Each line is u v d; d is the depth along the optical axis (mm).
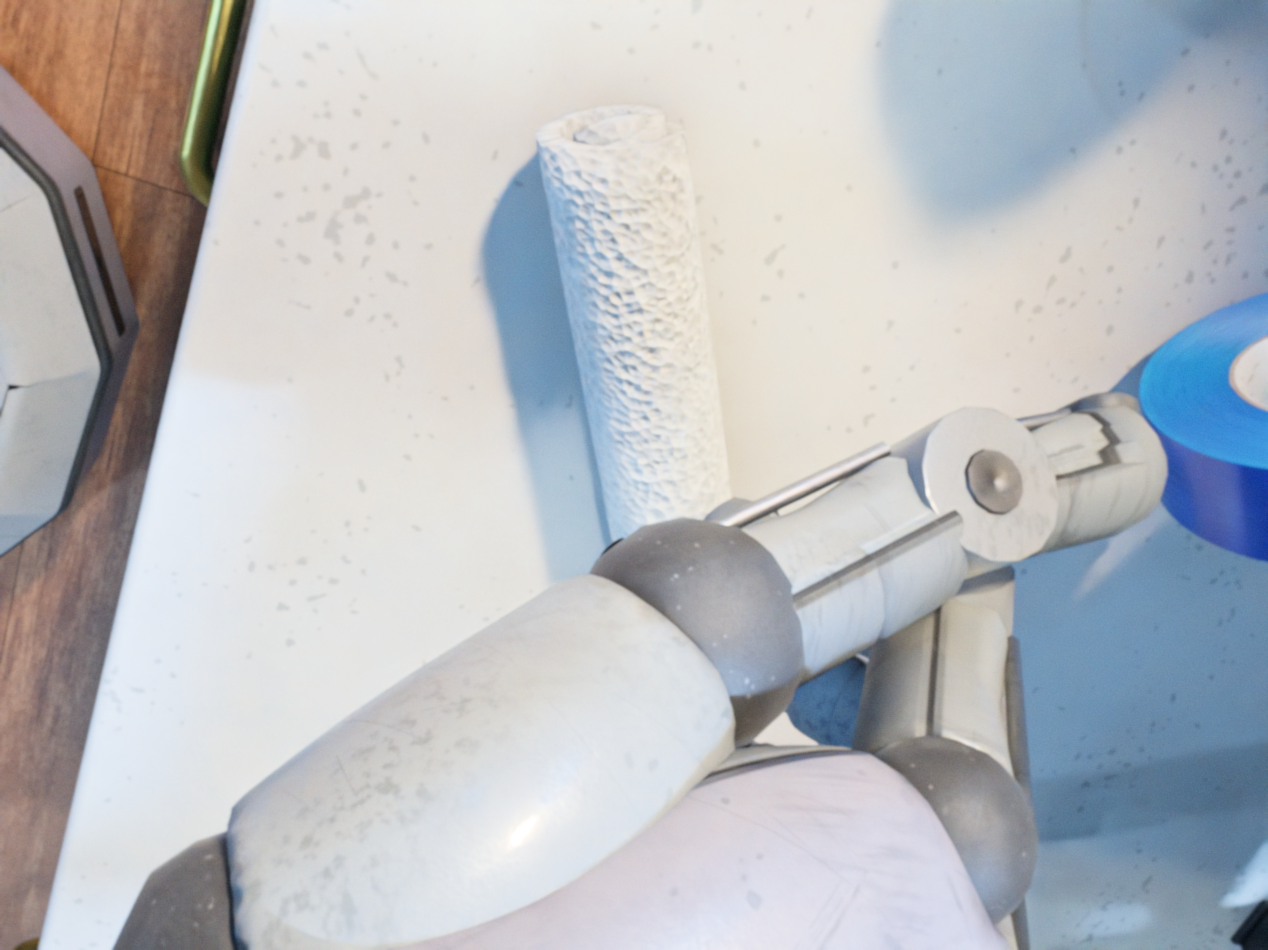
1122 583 365
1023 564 354
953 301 306
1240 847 441
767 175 280
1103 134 291
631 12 257
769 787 84
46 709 1341
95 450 1098
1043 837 417
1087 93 285
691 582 92
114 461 1211
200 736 329
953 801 90
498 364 291
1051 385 324
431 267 276
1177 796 420
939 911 83
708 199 281
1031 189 295
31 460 969
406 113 258
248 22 1036
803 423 316
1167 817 424
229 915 74
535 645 86
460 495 307
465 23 252
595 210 242
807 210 286
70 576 1266
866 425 320
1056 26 276
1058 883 431
